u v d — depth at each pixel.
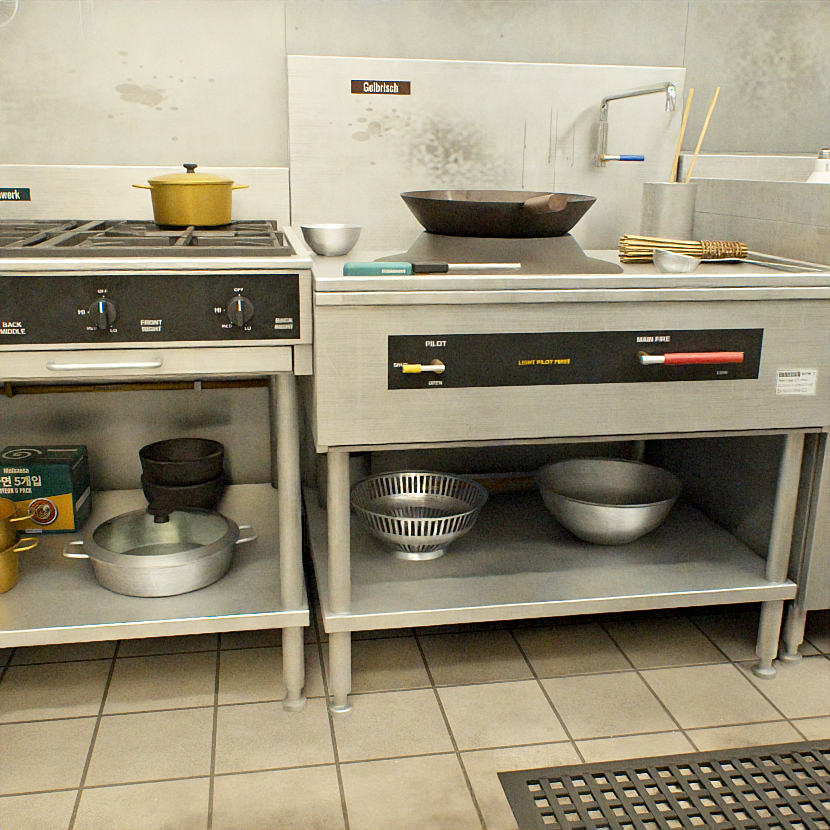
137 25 1.960
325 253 1.898
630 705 1.700
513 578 1.745
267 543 1.889
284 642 1.638
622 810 1.424
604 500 2.047
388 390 1.445
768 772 1.503
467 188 2.110
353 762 1.529
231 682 1.757
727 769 1.523
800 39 2.209
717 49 2.181
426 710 1.676
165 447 2.081
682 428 1.550
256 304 1.414
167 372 1.430
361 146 2.045
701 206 2.080
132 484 2.218
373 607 1.625
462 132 2.075
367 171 2.062
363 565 1.793
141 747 1.560
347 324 1.406
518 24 2.089
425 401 1.460
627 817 1.397
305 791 1.457
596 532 1.843
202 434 2.216
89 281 1.363
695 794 1.448
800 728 1.637
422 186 2.091
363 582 1.721
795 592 1.740
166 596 1.655
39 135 1.983
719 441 2.037
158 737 1.588
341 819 1.396
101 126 1.999
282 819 1.395
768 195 1.812
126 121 2.005
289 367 1.461
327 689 1.738
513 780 1.478
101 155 2.015
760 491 1.878
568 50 2.123
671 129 2.155
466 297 1.417
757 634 1.963
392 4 2.032
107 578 1.653
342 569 1.579
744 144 2.254
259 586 1.699
